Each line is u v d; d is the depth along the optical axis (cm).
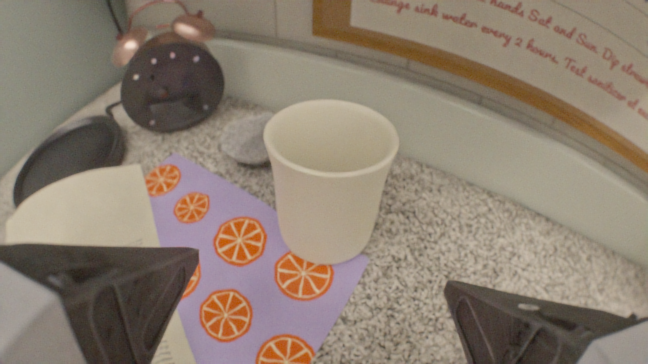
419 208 27.7
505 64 20.7
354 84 30.0
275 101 37.1
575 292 20.4
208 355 18.5
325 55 31.7
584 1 13.1
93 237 24.5
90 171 27.0
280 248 24.7
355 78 29.5
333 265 23.7
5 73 26.5
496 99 24.7
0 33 22.7
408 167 31.4
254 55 33.9
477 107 25.4
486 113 24.8
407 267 23.6
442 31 22.1
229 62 36.6
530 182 25.6
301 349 19.2
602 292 19.7
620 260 21.8
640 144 15.7
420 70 27.3
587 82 16.8
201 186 29.3
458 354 18.4
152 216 26.6
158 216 26.7
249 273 23.1
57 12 30.5
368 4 23.8
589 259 22.6
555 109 20.3
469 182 30.1
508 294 7.6
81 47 38.0
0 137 29.3
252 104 39.3
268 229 26.0
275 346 19.3
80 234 24.5
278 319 20.6
